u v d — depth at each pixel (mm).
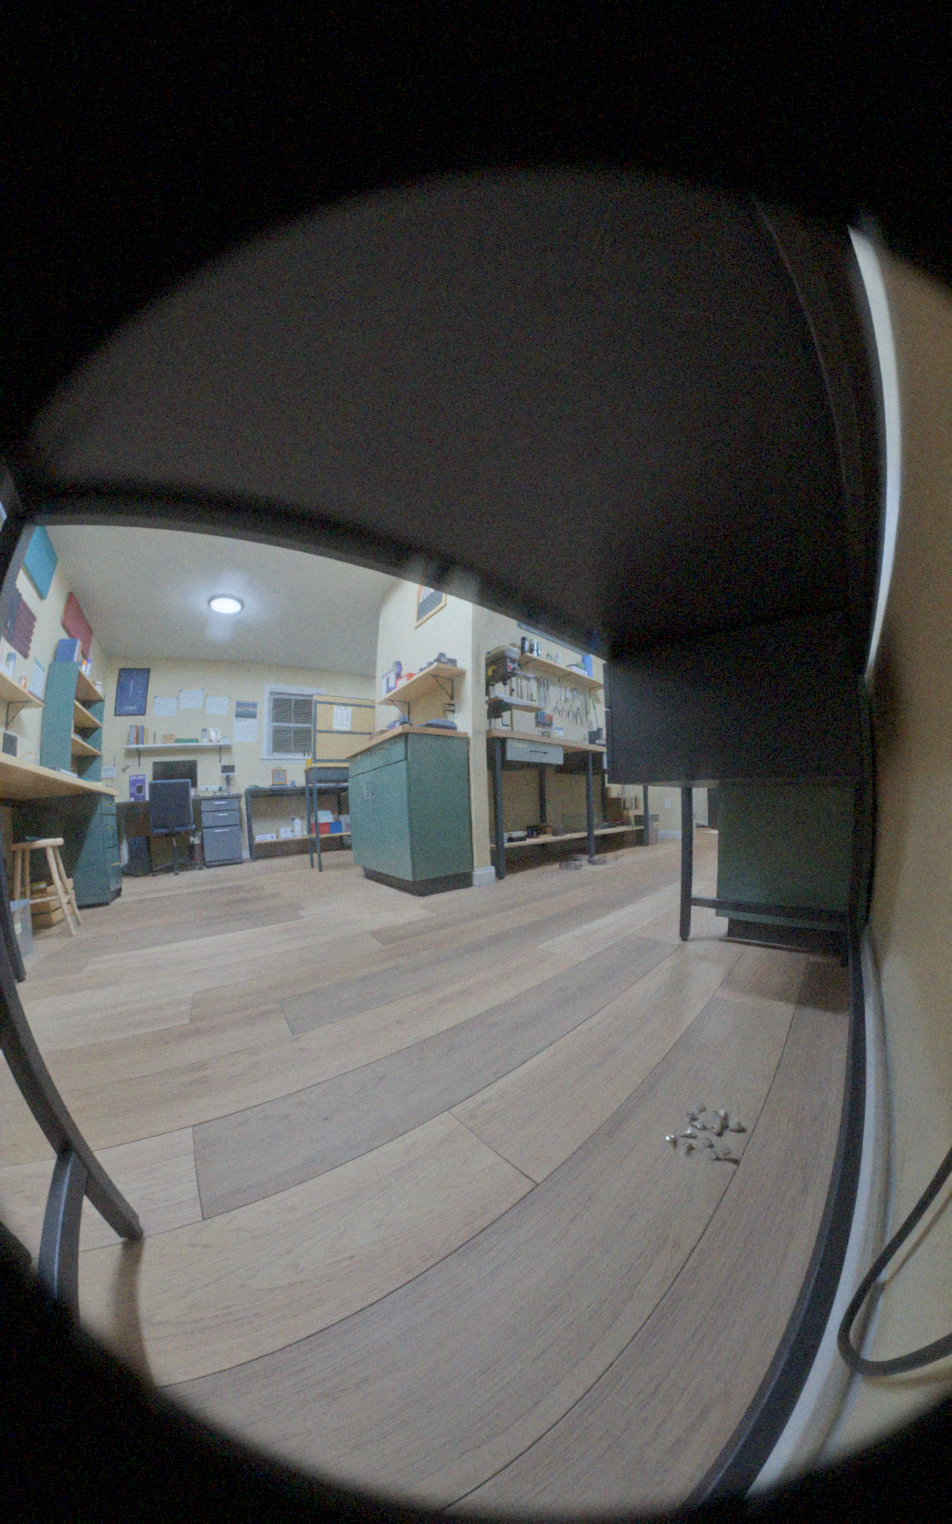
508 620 2899
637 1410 81
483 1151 389
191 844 2990
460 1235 263
